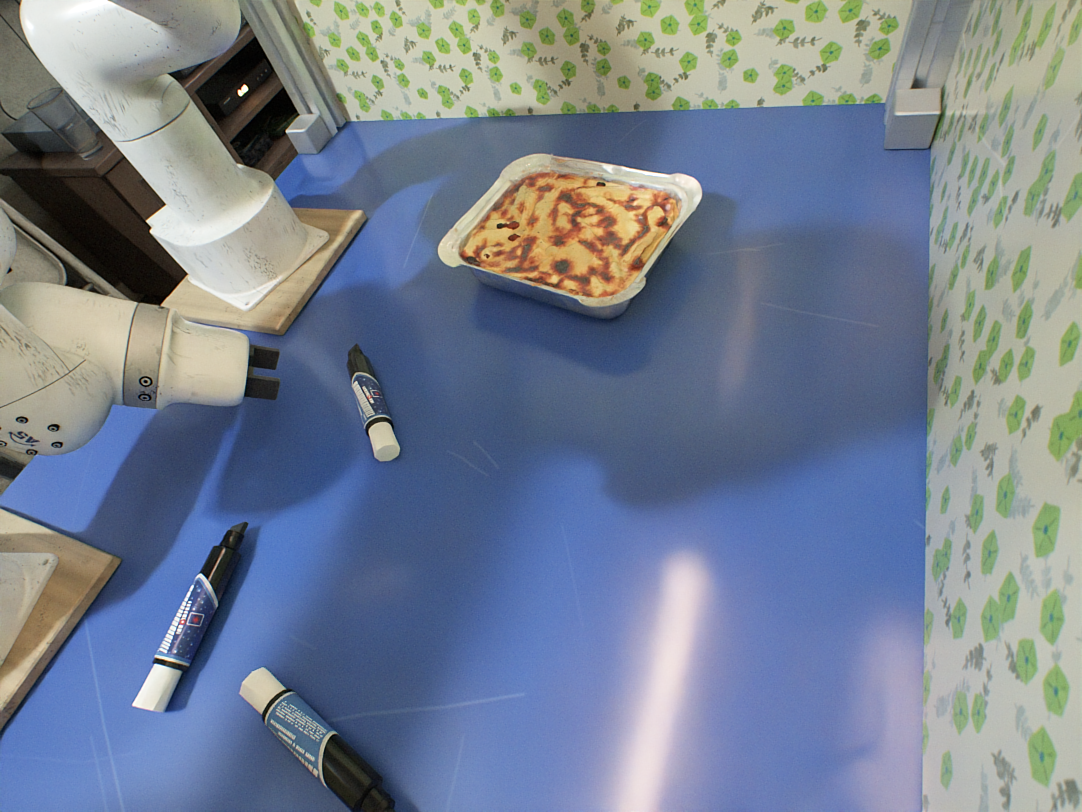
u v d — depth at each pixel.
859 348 0.431
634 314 0.503
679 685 0.334
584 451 0.437
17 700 0.426
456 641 0.379
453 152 0.728
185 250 0.589
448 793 0.331
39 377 0.339
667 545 0.382
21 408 0.342
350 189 0.737
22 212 1.700
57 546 0.494
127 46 0.451
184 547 0.476
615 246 0.503
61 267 1.376
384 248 0.647
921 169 0.520
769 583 0.354
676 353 0.469
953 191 0.424
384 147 0.778
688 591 0.362
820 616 0.337
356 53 0.751
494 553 0.408
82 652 0.442
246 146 1.909
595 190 0.552
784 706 0.316
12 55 1.623
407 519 0.441
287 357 0.581
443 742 0.347
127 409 0.594
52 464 0.573
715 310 0.485
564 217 0.541
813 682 0.320
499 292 0.561
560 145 0.680
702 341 0.470
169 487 0.518
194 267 0.617
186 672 0.412
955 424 0.330
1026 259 0.271
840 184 0.534
